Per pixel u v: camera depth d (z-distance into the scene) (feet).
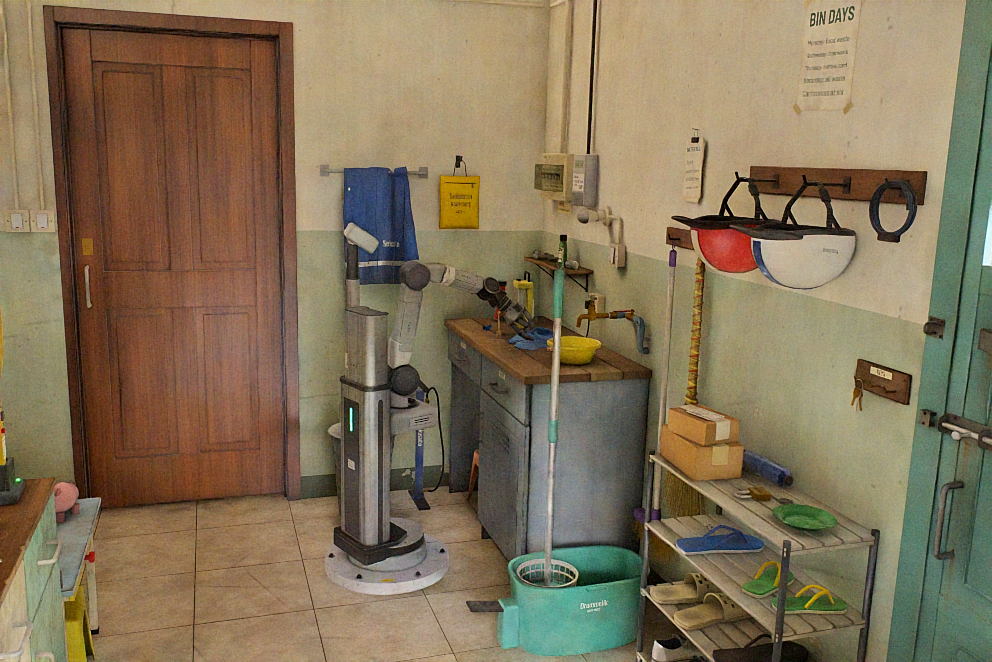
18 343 11.811
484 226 13.498
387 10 12.461
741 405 8.732
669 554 10.104
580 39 12.149
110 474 12.757
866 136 6.956
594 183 11.749
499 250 13.646
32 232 11.611
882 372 6.815
